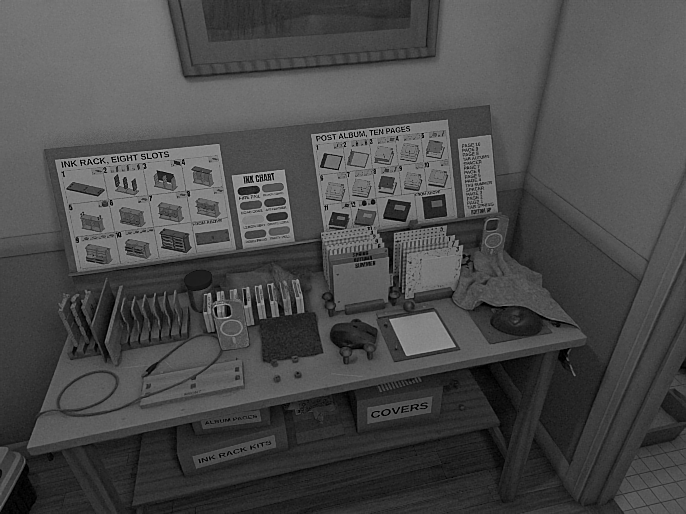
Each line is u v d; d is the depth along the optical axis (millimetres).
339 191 1430
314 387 1121
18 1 1139
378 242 1361
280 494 1750
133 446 1934
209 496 1753
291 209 1410
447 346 1214
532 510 1681
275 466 1600
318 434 1690
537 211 1675
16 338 1618
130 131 1342
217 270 1416
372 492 1745
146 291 1402
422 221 1485
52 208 1411
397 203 1466
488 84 1498
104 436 1048
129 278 1367
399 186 1462
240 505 1722
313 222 1425
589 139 1380
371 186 1446
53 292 1557
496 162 1657
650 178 1197
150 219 1343
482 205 1516
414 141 1458
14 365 1674
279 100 1384
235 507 1717
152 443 1688
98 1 1170
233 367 1164
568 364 1310
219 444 1537
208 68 1279
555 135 1523
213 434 1556
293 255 1446
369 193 1447
